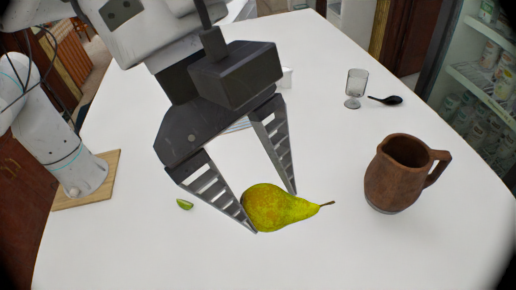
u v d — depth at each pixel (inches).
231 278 20.29
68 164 25.04
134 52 6.09
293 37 50.51
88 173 27.34
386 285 18.29
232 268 20.87
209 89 5.65
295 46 47.58
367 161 26.88
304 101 35.45
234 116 8.47
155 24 5.73
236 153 30.06
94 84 116.18
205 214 24.82
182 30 5.95
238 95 5.26
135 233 24.16
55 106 99.54
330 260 20.33
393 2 70.13
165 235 23.69
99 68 128.54
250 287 19.63
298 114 33.65
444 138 27.63
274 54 5.49
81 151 26.37
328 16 86.34
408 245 20.15
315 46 46.67
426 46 83.17
